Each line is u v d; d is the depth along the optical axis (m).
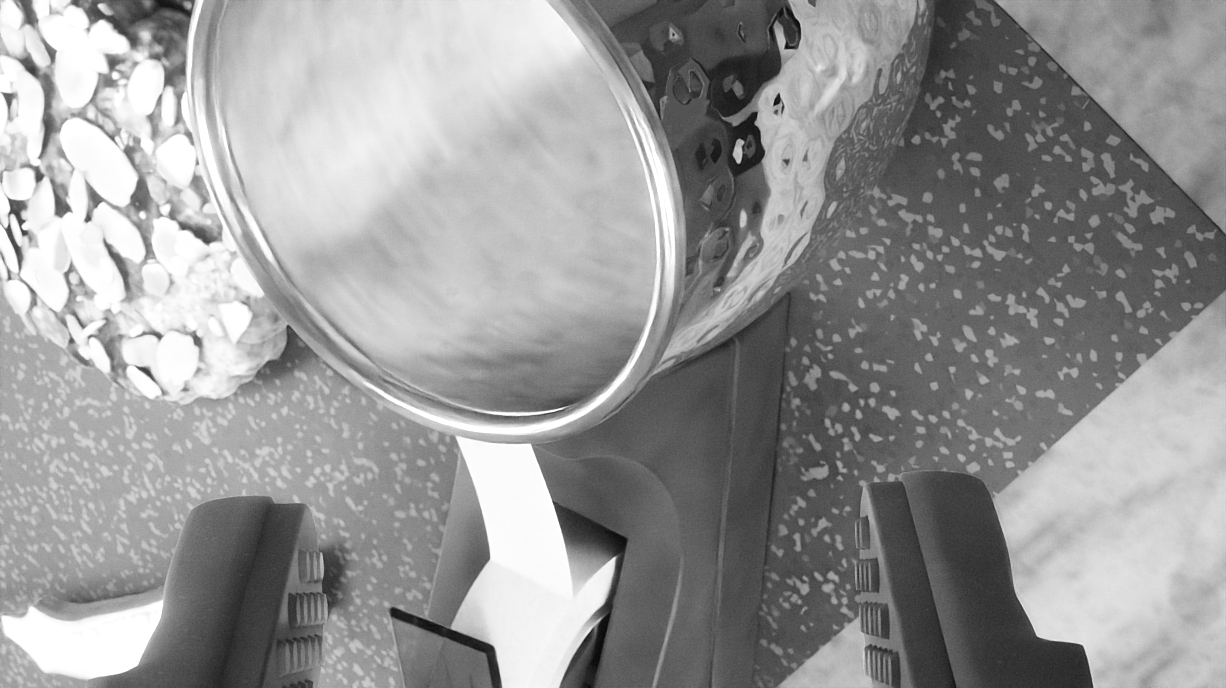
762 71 0.360
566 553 0.488
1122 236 0.430
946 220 0.450
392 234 0.428
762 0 0.361
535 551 0.476
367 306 0.414
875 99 0.384
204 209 0.535
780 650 0.524
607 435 0.438
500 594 0.484
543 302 0.432
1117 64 0.415
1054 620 0.479
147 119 0.531
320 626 0.234
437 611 0.511
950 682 0.193
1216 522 0.447
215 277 0.545
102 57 0.530
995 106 0.432
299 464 0.584
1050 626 0.480
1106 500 0.459
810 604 0.513
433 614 0.511
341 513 0.584
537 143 0.453
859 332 0.473
